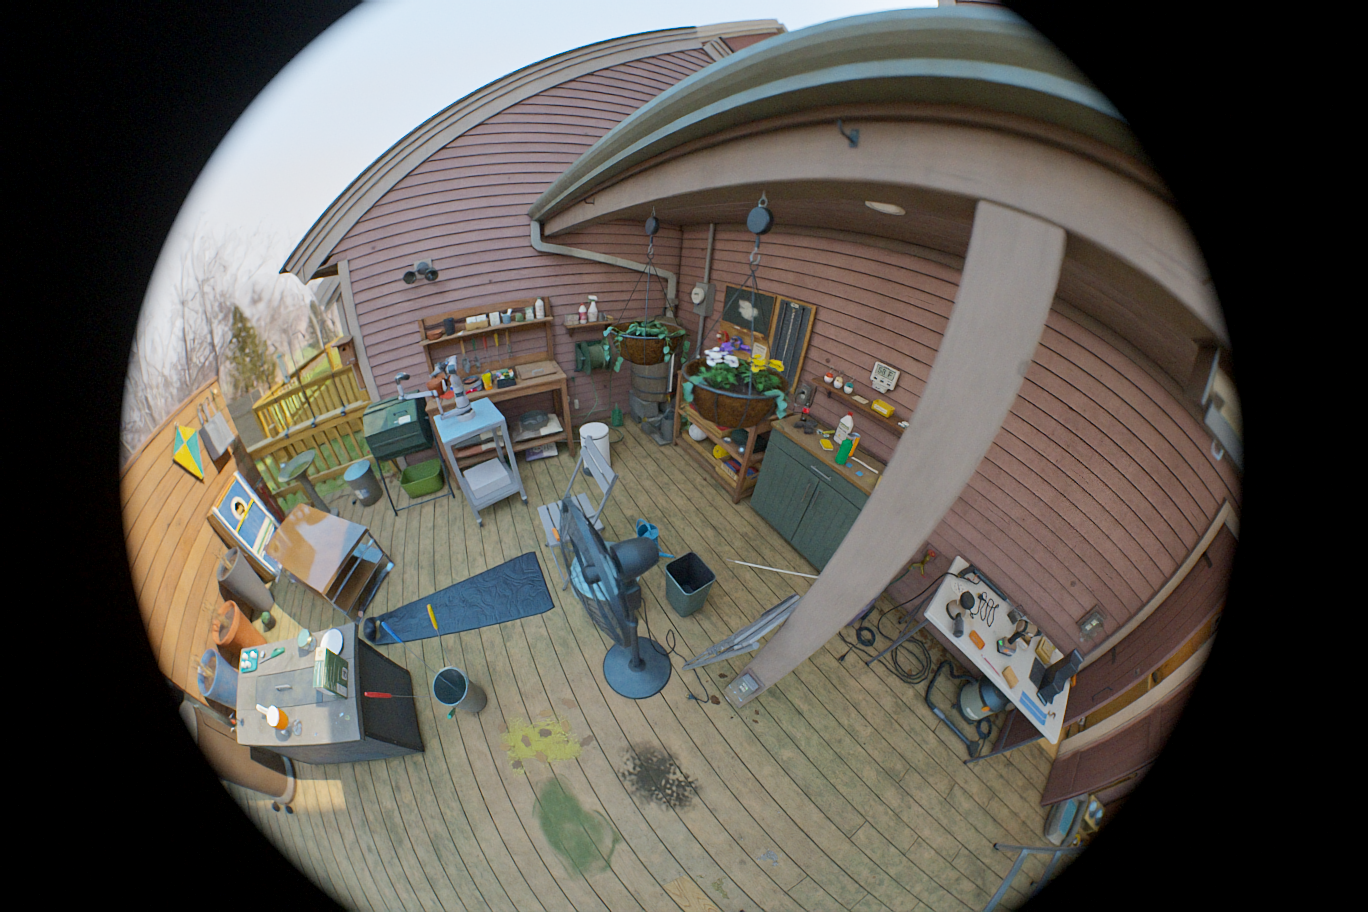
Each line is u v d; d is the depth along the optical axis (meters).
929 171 0.248
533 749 1.081
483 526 2.244
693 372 0.963
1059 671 0.586
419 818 0.531
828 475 1.865
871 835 0.676
